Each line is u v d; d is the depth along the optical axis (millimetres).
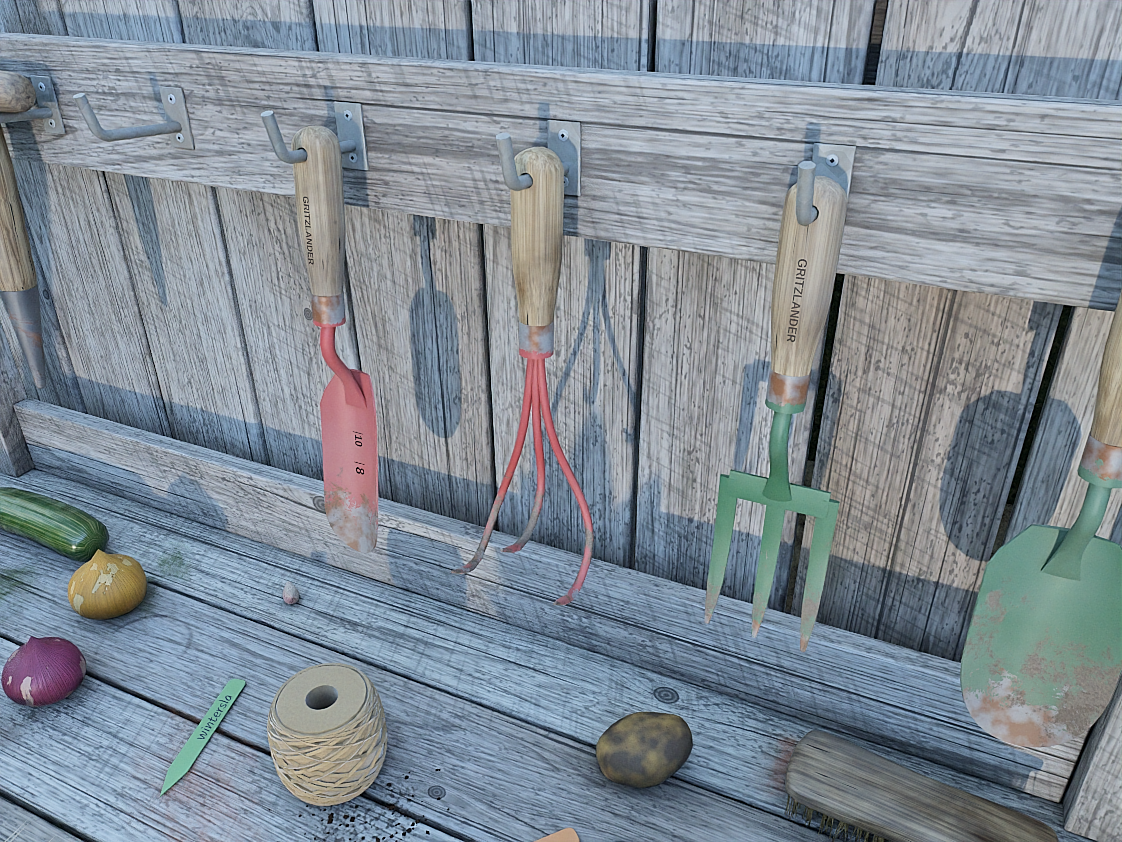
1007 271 464
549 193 504
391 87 571
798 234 448
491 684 765
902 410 657
